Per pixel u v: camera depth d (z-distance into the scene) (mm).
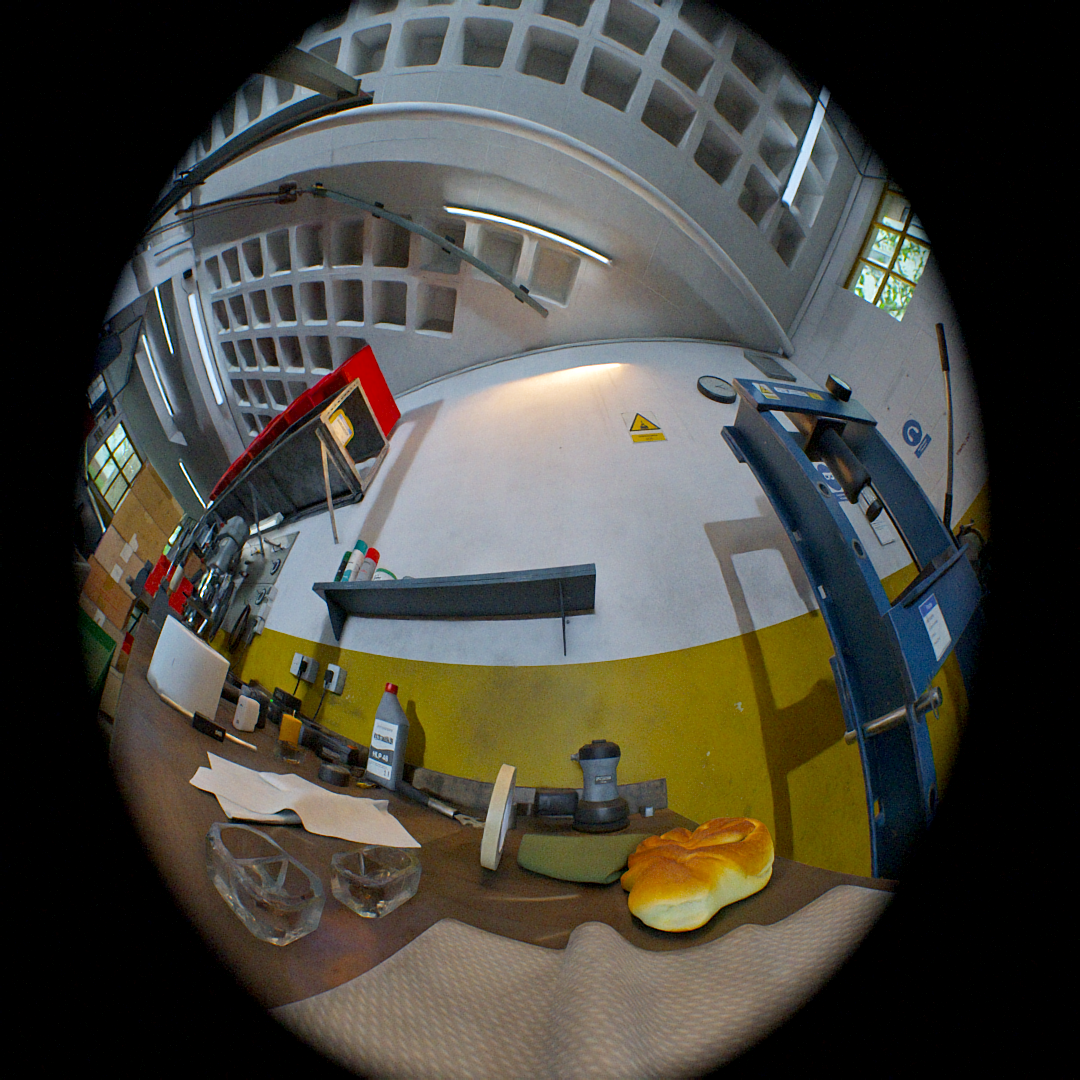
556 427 1359
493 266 1903
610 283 1749
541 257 1843
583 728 583
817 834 204
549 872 185
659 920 81
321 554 1227
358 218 1293
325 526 1385
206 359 1354
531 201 1335
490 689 687
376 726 521
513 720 628
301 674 736
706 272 1491
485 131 921
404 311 2129
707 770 439
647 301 1801
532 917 117
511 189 1267
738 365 1552
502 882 171
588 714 600
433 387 2290
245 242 874
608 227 1428
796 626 532
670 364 1641
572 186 1232
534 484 1130
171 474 2270
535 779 533
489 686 692
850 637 212
